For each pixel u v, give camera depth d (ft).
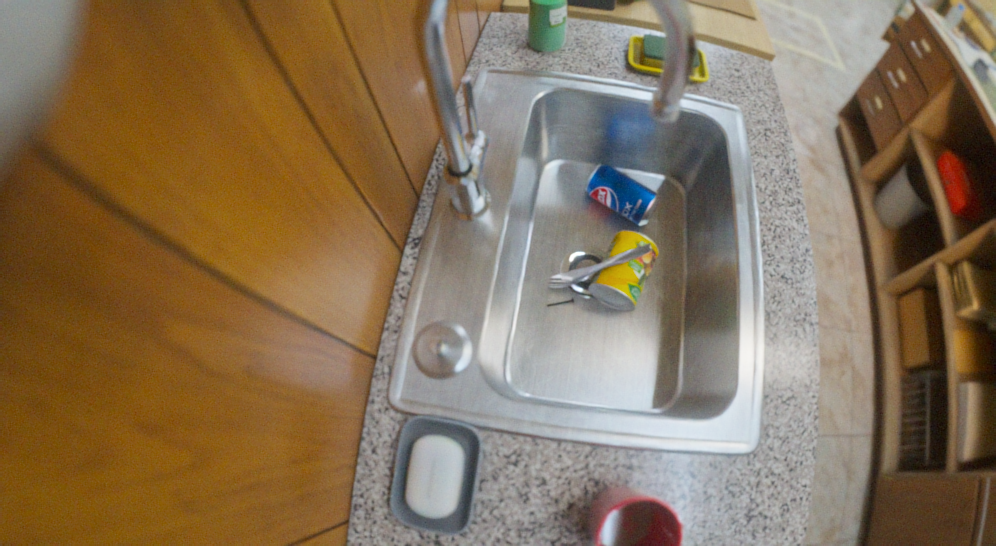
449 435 1.375
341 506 1.224
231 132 0.583
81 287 0.311
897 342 4.117
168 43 0.362
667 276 2.197
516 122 1.825
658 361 2.048
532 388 1.998
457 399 1.428
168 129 0.429
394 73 1.201
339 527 1.203
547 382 2.009
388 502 1.305
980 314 2.936
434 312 1.529
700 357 1.839
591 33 2.080
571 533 1.287
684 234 2.279
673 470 1.360
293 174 0.818
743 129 1.852
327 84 0.855
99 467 0.321
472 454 1.350
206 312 0.601
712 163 2.002
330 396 1.141
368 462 1.350
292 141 0.783
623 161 2.355
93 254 0.328
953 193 3.152
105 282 0.357
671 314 2.128
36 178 0.201
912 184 4.327
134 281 0.418
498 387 1.604
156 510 0.430
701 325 1.894
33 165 0.191
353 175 1.106
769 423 1.410
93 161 0.297
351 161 1.076
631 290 1.928
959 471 2.513
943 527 2.262
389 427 1.395
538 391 1.994
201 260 0.575
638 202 2.118
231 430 0.681
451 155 1.301
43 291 0.239
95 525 0.279
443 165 1.751
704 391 1.716
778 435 1.393
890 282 4.134
